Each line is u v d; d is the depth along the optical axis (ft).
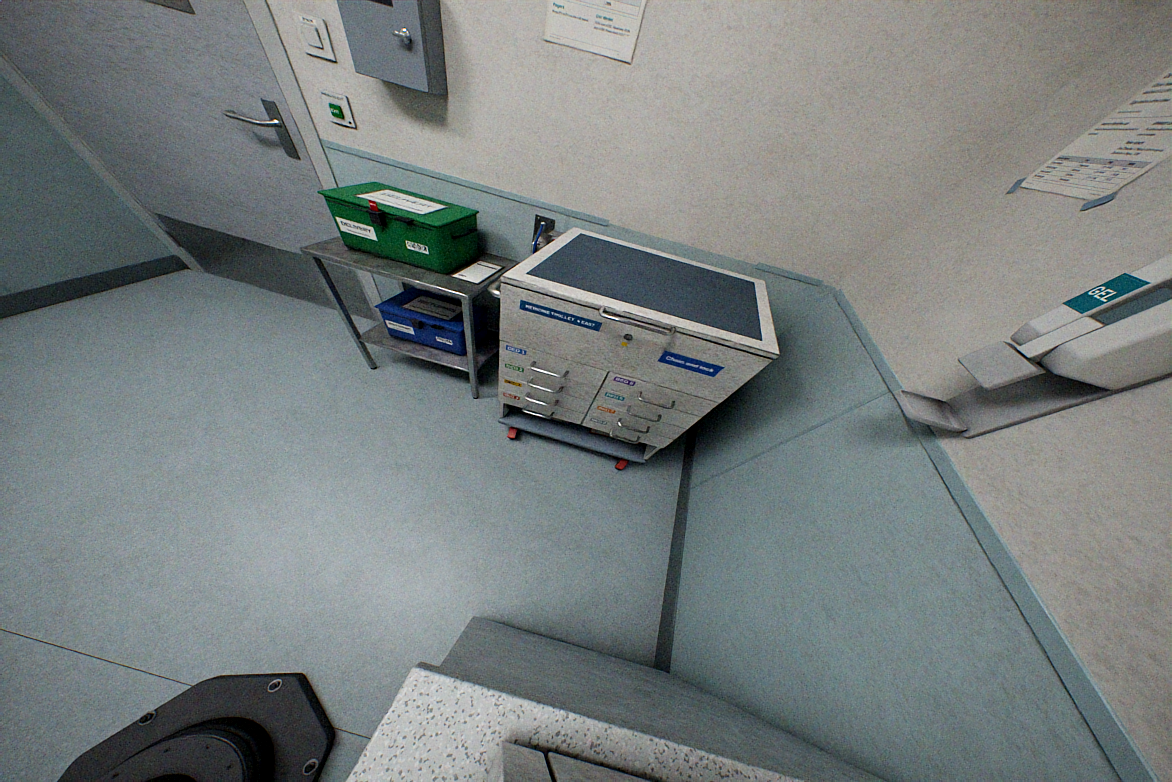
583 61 2.501
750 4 2.099
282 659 2.710
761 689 2.016
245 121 3.321
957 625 1.338
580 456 4.770
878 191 2.718
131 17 2.980
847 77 2.252
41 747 2.195
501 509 3.977
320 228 4.488
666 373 2.749
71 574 2.820
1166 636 0.927
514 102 2.813
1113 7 1.815
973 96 2.189
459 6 2.419
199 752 2.066
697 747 0.969
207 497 3.442
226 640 2.724
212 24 2.876
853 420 2.356
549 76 2.620
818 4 2.038
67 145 4.330
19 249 4.367
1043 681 1.082
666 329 2.358
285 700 2.467
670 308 2.456
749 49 2.254
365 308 5.728
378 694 2.677
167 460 3.621
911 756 1.281
